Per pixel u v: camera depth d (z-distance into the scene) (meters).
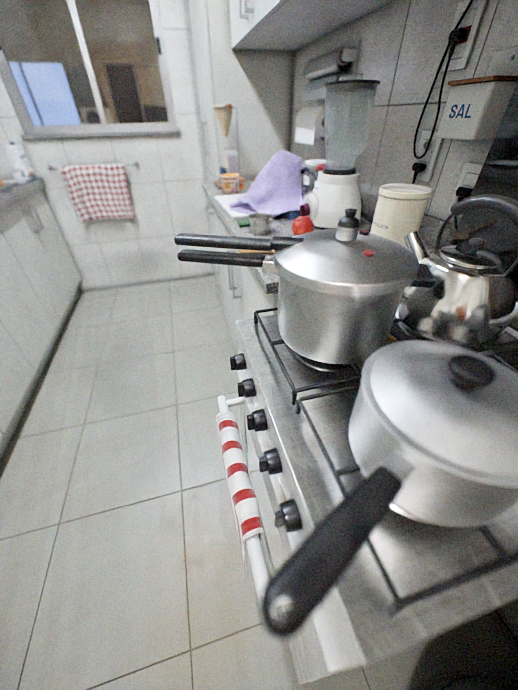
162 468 1.219
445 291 0.480
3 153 1.839
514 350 0.496
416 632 0.251
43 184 1.961
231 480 0.527
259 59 1.434
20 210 1.660
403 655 0.787
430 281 0.413
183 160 2.112
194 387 1.582
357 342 0.431
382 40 0.899
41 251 1.820
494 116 0.589
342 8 0.885
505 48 0.594
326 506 0.333
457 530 0.312
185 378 1.638
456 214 0.490
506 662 0.774
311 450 0.389
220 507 1.094
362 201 1.098
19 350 1.424
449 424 0.250
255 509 0.481
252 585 0.910
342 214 0.916
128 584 0.917
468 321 0.472
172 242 2.441
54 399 1.530
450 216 0.504
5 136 1.795
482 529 0.282
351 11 0.912
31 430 1.379
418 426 0.256
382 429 0.273
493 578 0.280
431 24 0.737
